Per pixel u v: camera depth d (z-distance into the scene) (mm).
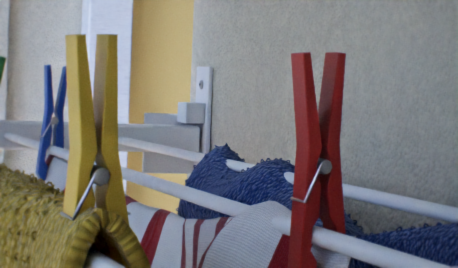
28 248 293
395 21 622
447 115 570
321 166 333
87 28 1786
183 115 893
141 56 1871
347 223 495
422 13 595
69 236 265
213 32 893
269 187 548
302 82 332
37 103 1808
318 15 714
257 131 804
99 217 262
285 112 758
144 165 901
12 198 306
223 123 868
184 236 532
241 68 835
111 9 1790
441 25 577
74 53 268
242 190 559
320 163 333
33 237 290
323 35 706
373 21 645
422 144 592
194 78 933
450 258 382
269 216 366
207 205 422
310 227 334
